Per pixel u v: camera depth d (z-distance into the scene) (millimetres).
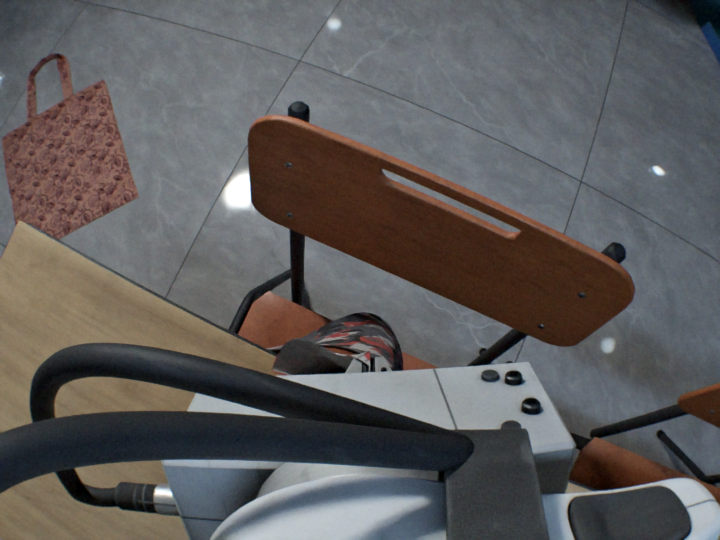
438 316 1194
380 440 87
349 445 83
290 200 509
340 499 99
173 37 1326
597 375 1173
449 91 1297
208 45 1319
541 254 412
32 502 402
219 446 71
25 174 1241
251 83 1296
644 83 1322
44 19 1352
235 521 106
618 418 1154
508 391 165
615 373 1174
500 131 1279
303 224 543
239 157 1257
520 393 163
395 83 1299
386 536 88
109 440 62
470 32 1335
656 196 1257
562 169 1264
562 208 1245
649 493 102
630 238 1234
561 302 461
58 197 1229
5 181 1247
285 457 77
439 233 451
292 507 100
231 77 1299
